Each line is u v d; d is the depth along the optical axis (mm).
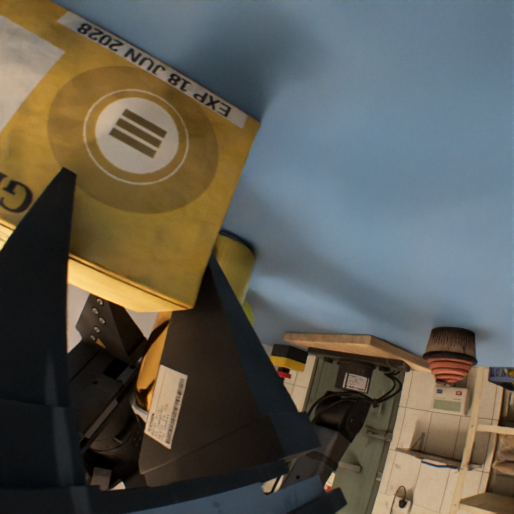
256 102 137
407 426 1916
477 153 123
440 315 318
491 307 262
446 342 336
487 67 88
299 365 816
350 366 570
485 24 75
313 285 340
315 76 116
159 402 121
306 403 2728
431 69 97
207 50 117
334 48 103
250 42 109
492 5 69
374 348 481
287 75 119
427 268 233
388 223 195
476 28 78
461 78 96
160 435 115
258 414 96
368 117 127
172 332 131
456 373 323
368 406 548
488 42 80
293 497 78
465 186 143
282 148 161
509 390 1417
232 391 104
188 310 130
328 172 168
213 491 56
